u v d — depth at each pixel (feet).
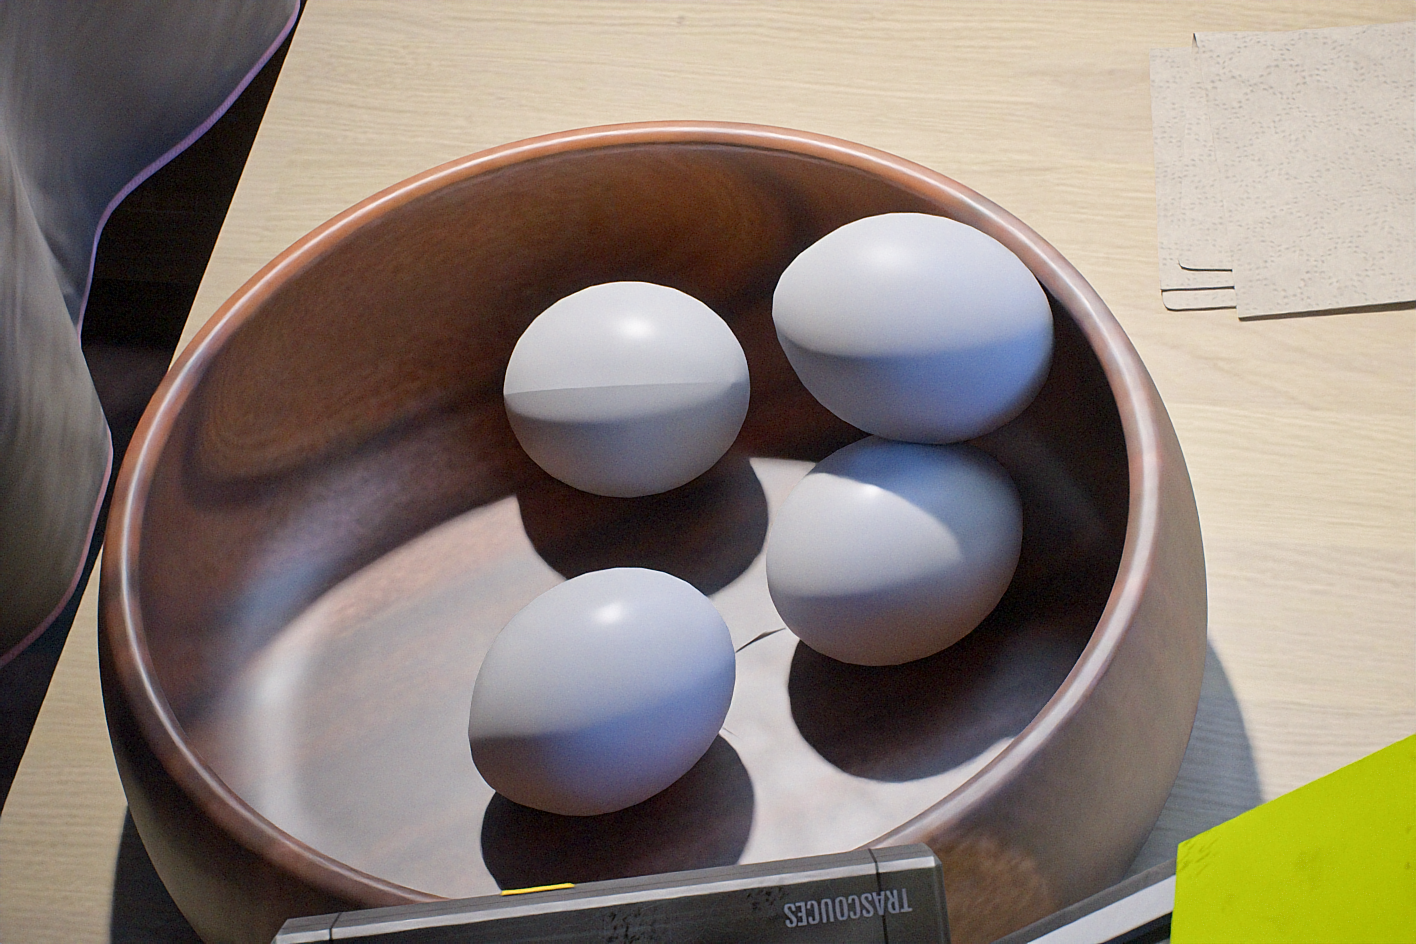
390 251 3.533
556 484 3.626
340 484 3.627
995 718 3.372
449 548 3.586
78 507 3.658
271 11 4.136
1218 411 3.641
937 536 3.295
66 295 3.847
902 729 3.376
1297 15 4.014
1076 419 3.492
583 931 2.200
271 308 3.445
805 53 4.063
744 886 2.203
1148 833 3.167
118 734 3.181
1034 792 2.974
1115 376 3.236
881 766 3.351
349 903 2.967
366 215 3.475
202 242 7.240
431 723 3.444
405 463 3.652
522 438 3.535
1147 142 3.908
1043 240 3.353
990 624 3.446
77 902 3.396
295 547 3.586
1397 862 1.608
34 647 7.113
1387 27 3.932
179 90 4.023
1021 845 2.983
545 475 3.635
